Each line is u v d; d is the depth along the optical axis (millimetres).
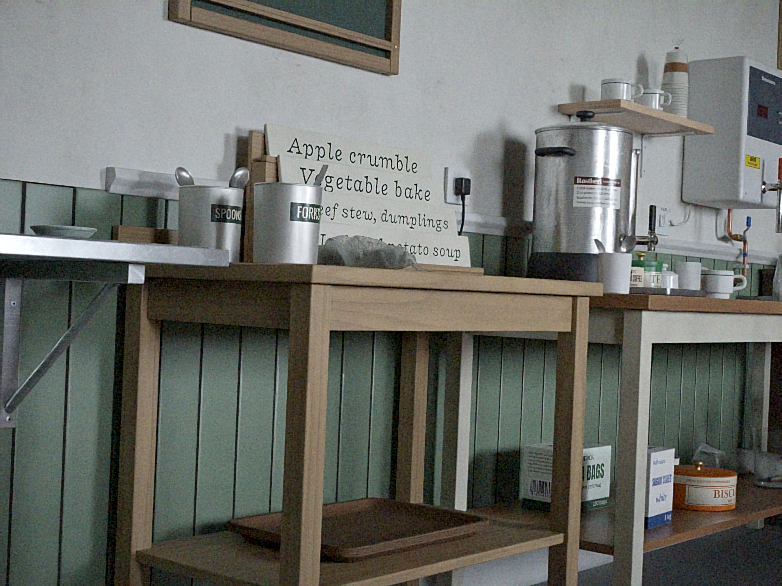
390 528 2269
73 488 2045
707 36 3823
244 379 2339
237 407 2329
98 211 2066
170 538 2210
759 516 2958
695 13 3755
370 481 2634
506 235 2989
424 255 2457
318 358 1812
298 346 1811
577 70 3240
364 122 2591
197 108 2236
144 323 2065
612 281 2526
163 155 2178
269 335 2387
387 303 1949
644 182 3541
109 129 2087
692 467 3059
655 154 3587
